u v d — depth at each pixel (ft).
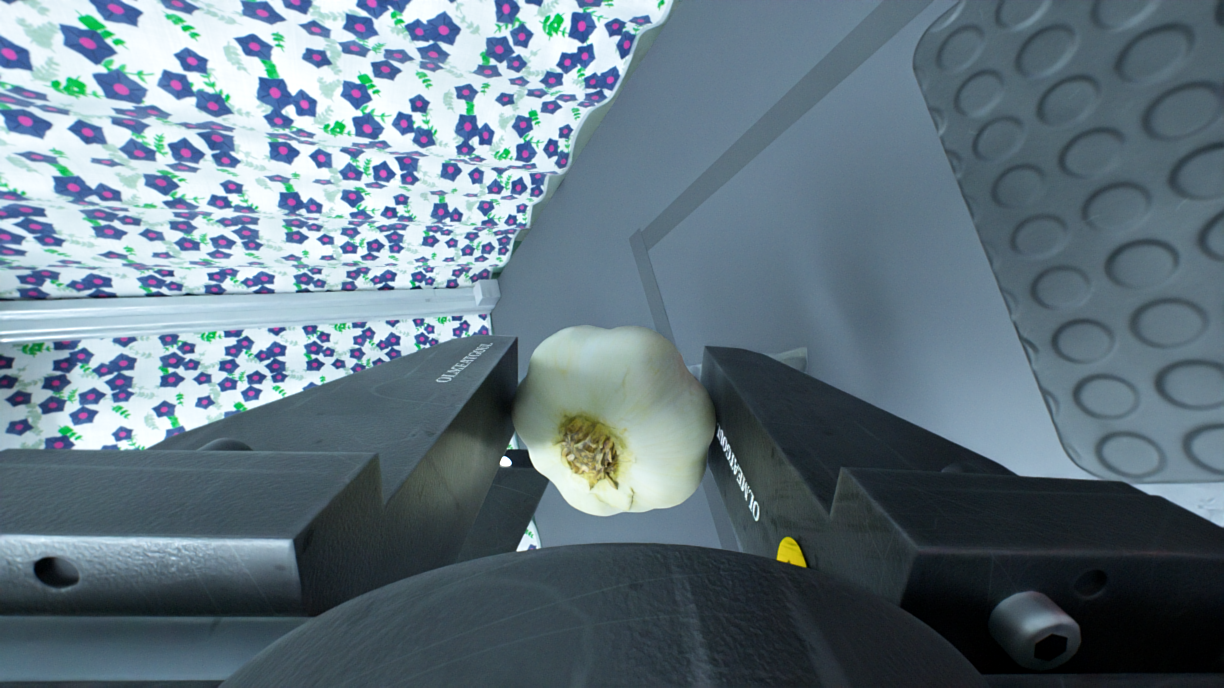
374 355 2.483
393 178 1.682
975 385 0.790
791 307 1.073
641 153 1.462
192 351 2.077
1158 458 0.619
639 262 1.536
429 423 0.216
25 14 0.944
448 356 0.315
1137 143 0.602
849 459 0.211
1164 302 0.599
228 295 2.071
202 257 1.789
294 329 2.308
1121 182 0.617
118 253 1.641
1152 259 0.603
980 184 0.744
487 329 2.890
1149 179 0.597
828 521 0.167
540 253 2.167
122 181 1.390
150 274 1.881
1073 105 0.646
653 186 1.432
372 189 1.739
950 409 0.825
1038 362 0.710
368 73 1.288
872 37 0.860
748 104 1.106
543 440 0.334
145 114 1.185
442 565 0.217
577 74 1.425
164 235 1.648
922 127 0.810
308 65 1.217
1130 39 0.596
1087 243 0.651
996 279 0.741
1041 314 0.701
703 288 1.304
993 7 0.705
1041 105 0.673
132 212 1.522
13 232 1.449
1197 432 0.588
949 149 0.773
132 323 1.869
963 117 0.752
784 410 0.263
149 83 1.113
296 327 2.314
